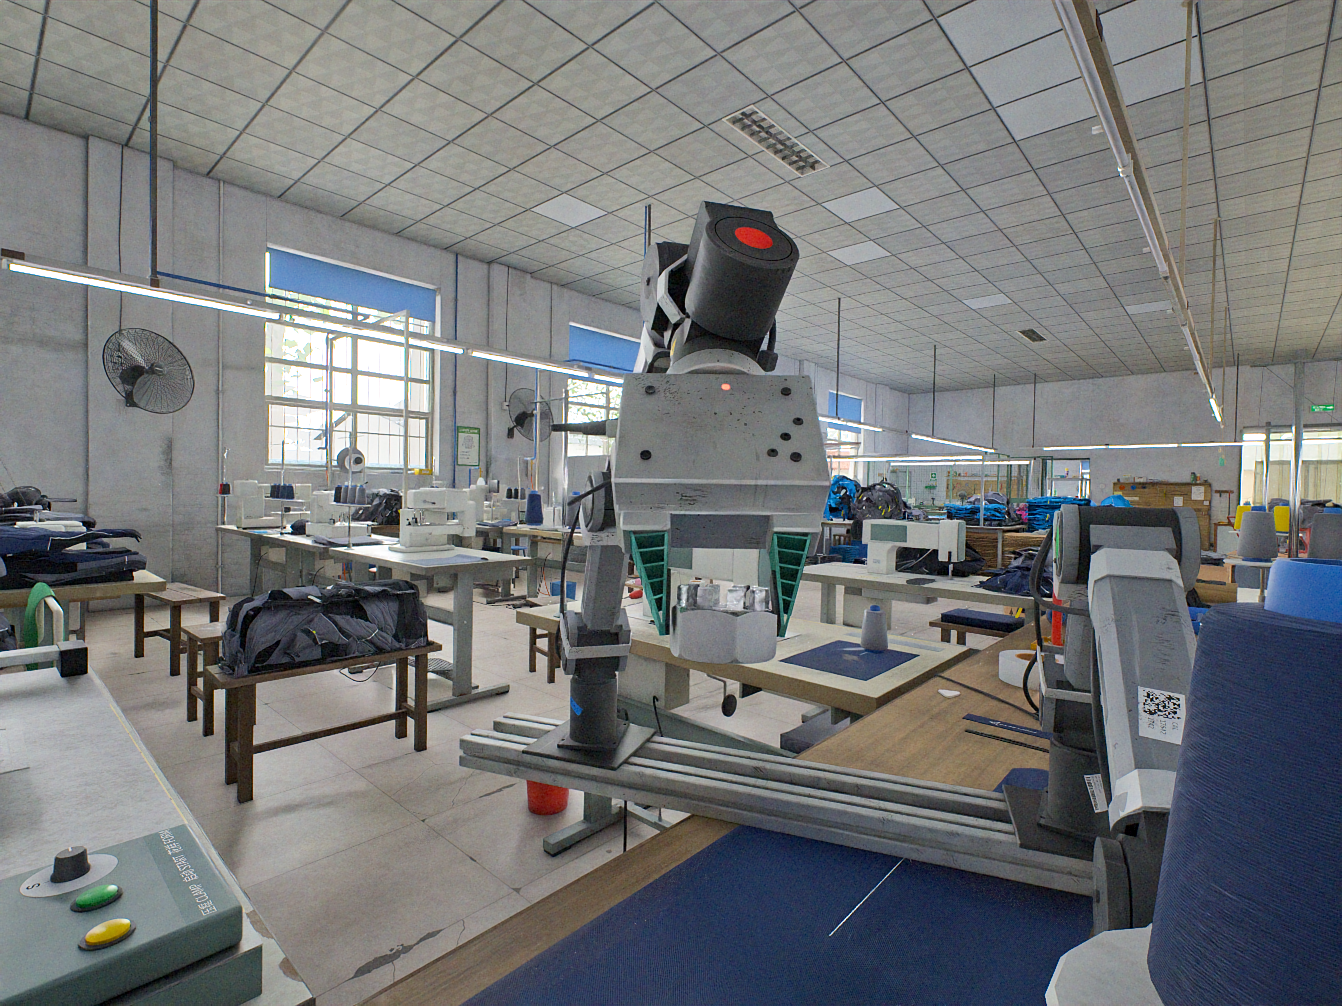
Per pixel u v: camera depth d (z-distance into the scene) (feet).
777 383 1.243
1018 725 3.592
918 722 3.616
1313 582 0.428
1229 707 0.438
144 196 18.562
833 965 1.747
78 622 9.495
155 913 1.571
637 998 1.622
